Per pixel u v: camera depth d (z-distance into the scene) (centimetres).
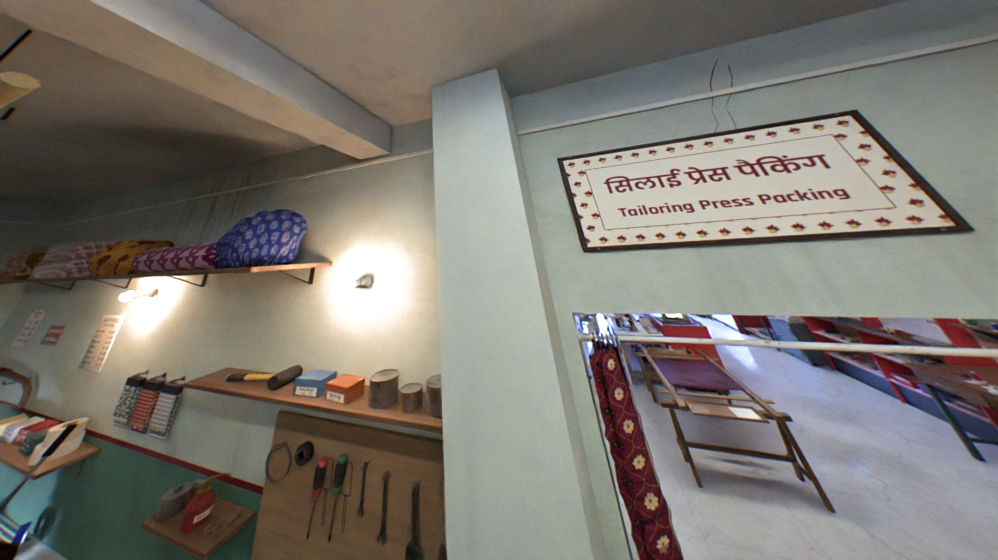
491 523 51.2
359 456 82.2
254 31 77.9
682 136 87.9
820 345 63.1
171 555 91.7
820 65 82.0
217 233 157.2
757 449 219.5
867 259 62.6
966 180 62.1
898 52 76.4
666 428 250.4
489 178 81.8
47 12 51.8
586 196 90.1
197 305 138.2
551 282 84.2
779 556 145.8
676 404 217.0
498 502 52.0
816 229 67.0
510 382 59.1
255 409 102.7
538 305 63.3
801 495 178.9
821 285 63.5
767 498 178.3
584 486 54.2
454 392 62.2
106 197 237.4
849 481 186.8
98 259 133.7
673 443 231.4
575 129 102.5
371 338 97.7
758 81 86.4
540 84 111.3
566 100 109.2
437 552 67.3
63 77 91.4
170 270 123.1
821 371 335.6
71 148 142.5
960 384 194.0
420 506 72.1
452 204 82.8
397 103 118.9
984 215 59.1
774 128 78.9
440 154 92.6
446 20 78.1
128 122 121.1
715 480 193.8
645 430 249.4
